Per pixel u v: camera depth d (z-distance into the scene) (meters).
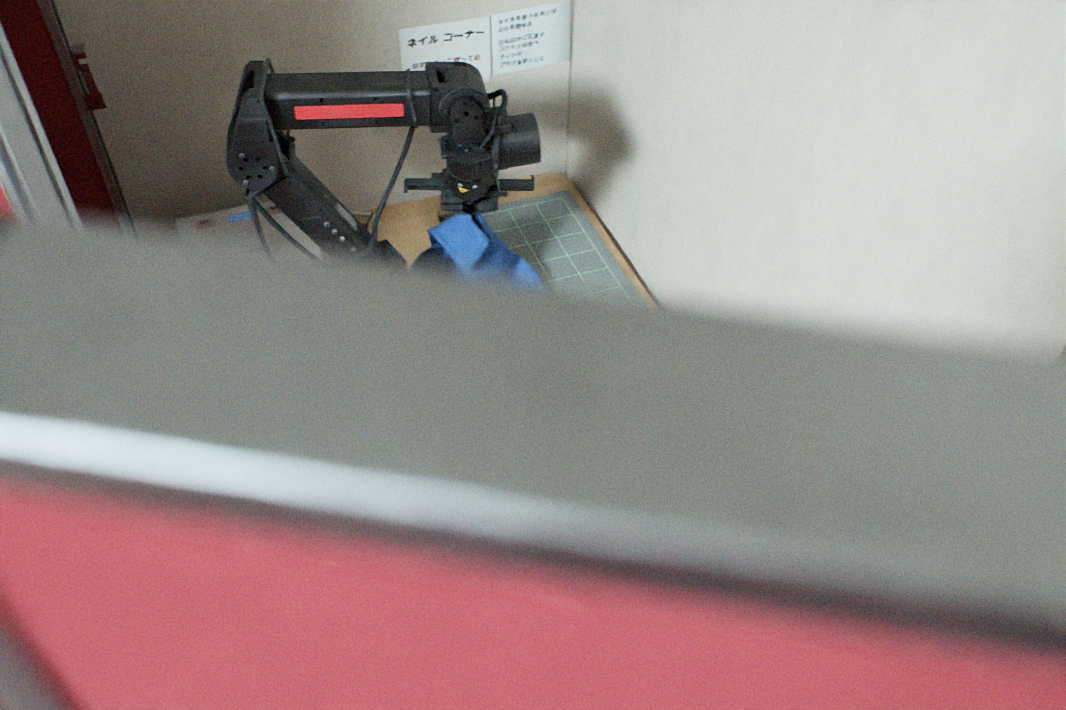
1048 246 0.757
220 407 0.101
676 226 1.393
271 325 0.110
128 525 0.111
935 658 0.099
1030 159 0.753
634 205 1.520
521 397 0.103
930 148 0.855
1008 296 0.810
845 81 0.945
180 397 0.102
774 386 0.104
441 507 0.093
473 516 0.093
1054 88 0.715
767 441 0.099
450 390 0.104
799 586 0.091
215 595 0.119
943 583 0.088
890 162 0.911
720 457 0.097
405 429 0.100
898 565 0.089
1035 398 0.104
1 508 0.114
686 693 0.114
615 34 1.429
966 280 0.853
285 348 0.108
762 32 1.061
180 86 1.418
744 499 0.094
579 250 1.585
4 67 0.828
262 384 0.104
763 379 0.105
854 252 1.001
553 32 1.574
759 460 0.097
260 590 0.116
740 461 0.097
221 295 0.114
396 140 1.610
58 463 0.100
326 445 0.098
